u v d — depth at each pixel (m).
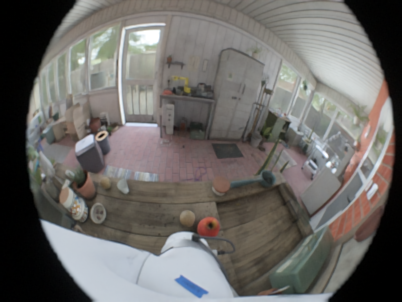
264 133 2.530
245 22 1.300
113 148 1.408
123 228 0.196
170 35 1.305
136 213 0.255
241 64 1.535
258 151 2.408
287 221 0.351
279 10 0.655
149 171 1.349
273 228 0.327
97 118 1.553
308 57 1.455
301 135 3.107
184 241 0.099
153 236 0.222
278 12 0.715
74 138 1.001
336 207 0.415
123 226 0.201
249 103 2.008
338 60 0.573
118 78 1.395
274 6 0.625
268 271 0.176
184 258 0.066
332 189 0.808
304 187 1.703
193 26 1.297
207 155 1.918
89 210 0.159
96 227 0.139
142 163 1.411
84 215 0.123
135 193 0.307
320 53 0.925
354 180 0.324
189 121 2.426
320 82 2.186
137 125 2.110
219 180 0.404
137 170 1.290
